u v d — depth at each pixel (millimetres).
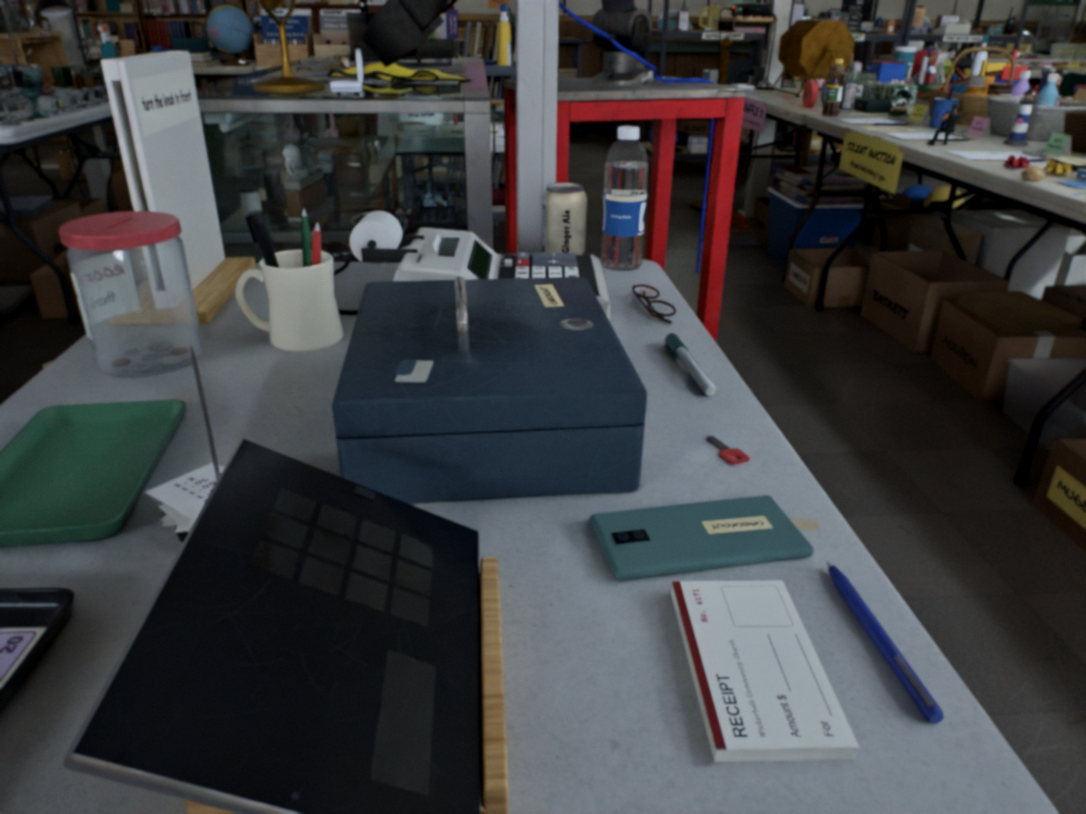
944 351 2734
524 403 599
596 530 588
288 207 1384
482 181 1318
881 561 1771
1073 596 1671
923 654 487
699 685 450
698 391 823
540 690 458
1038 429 1991
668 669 474
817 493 650
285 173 3439
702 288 1711
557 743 425
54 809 386
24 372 2631
